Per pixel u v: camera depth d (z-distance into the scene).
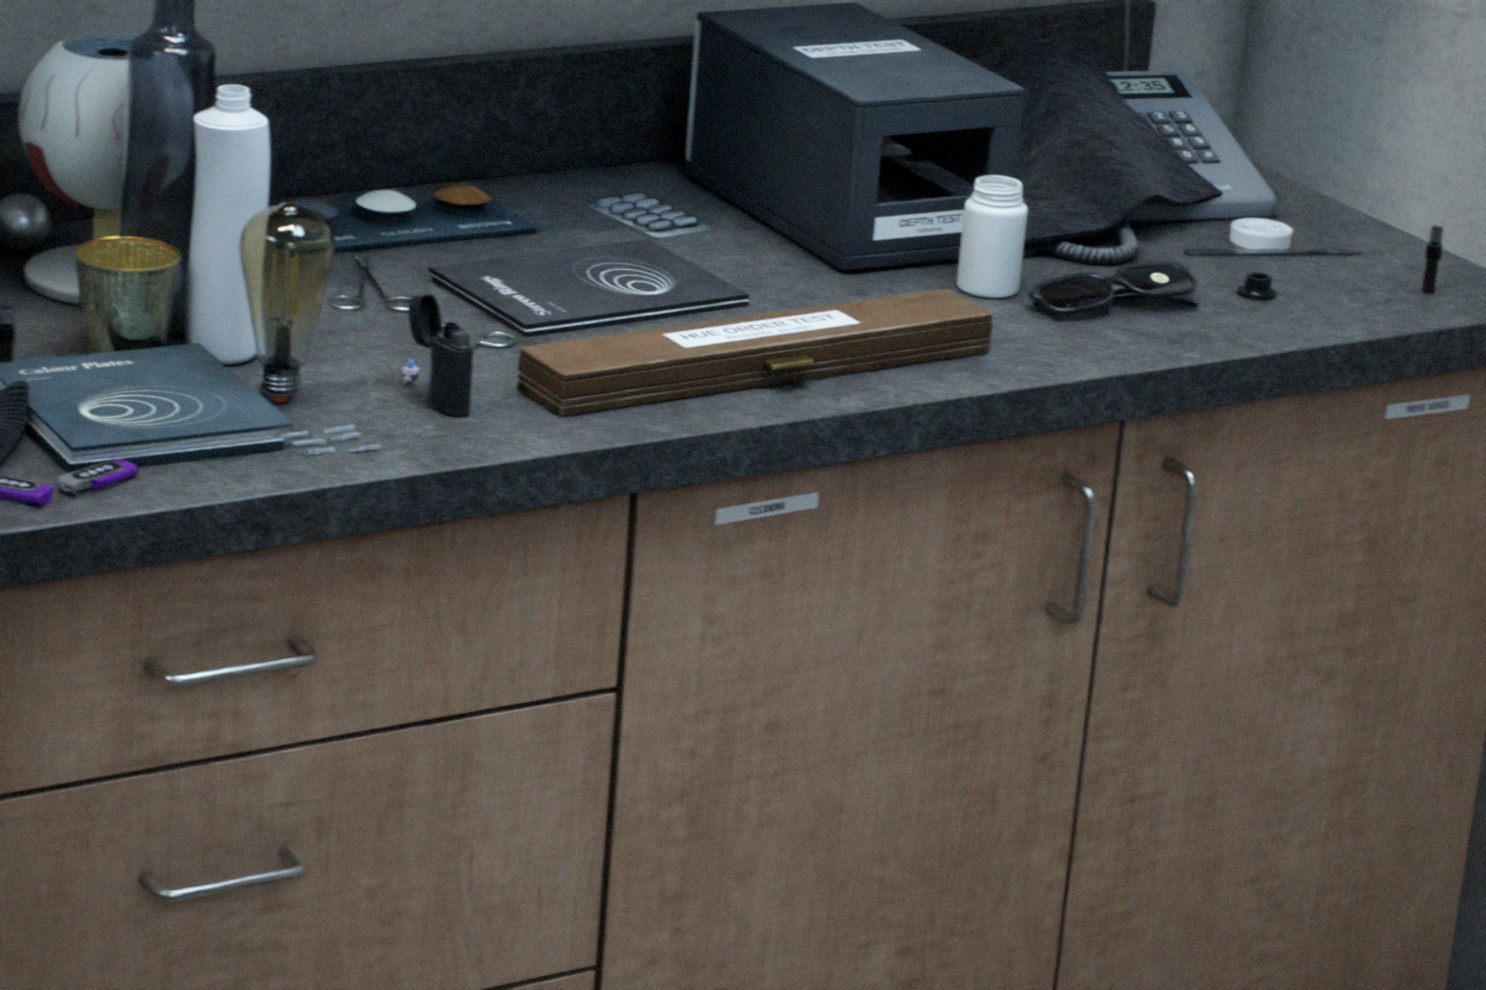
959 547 3.075
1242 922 3.372
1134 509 3.154
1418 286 3.320
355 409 2.873
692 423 2.899
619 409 2.914
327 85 3.288
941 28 3.587
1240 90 3.811
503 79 3.372
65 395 2.801
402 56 3.337
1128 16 3.650
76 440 2.725
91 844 2.764
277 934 2.869
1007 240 3.190
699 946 3.075
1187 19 3.753
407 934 2.929
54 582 2.680
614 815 2.991
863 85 3.222
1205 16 3.762
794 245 3.293
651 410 2.917
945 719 3.126
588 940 3.018
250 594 2.762
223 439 2.767
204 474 2.738
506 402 2.909
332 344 2.993
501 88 3.374
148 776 2.769
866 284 3.216
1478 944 3.678
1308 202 3.513
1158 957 3.335
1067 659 3.171
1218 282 3.289
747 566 2.976
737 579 2.975
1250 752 3.310
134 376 2.845
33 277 3.048
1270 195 3.453
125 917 2.798
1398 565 3.325
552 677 2.918
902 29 3.388
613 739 2.978
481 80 3.361
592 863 2.995
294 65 3.288
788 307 3.149
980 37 3.612
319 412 2.862
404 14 3.324
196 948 2.838
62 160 2.989
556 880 2.983
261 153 2.888
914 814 3.143
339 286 3.114
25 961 2.768
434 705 2.873
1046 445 3.086
